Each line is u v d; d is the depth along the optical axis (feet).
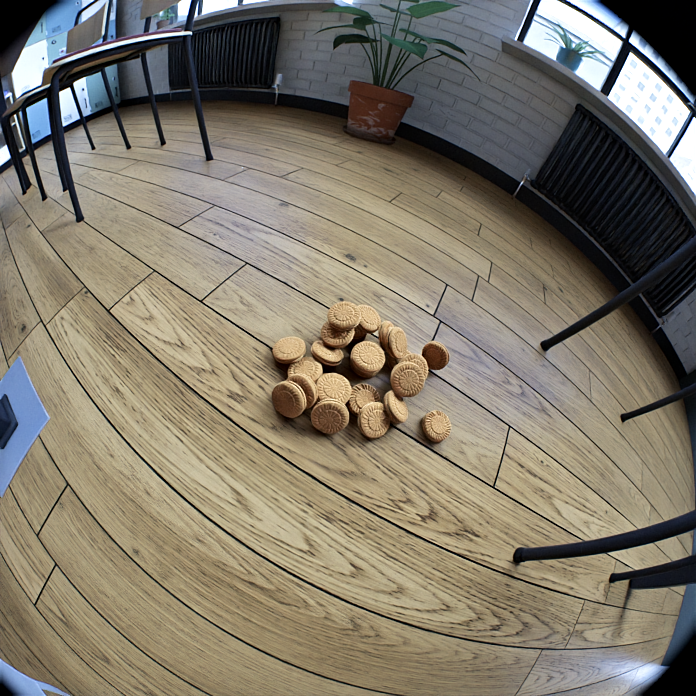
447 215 2.266
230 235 1.568
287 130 2.985
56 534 0.615
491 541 0.947
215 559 0.777
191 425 1.001
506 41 1.179
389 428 1.145
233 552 0.805
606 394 1.596
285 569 0.810
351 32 2.300
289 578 0.793
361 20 1.778
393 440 1.122
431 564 0.880
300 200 1.895
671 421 1.848
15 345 0.924
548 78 1.505
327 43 2.634
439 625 0.736
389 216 1.994
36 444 0.759
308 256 1.569
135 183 1.837
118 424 0.928
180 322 1.211
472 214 2.459
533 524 1.001
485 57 1.813
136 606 0.591
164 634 0.561
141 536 0.746
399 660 0.642
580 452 1.256
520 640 0.661
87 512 0.718
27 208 1.574
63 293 1.156
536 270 2.209
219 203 1.743
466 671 0.592
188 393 1.060
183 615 0.630
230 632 0.636
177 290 1.298
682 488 1.293
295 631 0.683
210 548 0.794
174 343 1.154
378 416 1.083
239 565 0.785
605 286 2.936
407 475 1.057
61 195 1.710
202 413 1.034
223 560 0.782
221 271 1.405
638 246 2.366
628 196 1.899
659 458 1.422
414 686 0.562
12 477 0.630
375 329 1.232
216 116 3.325
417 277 1.657
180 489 0.875
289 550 0.847
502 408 1.299
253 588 0.749
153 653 0.494
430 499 1.019
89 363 1.013
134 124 3.220
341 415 1.029
